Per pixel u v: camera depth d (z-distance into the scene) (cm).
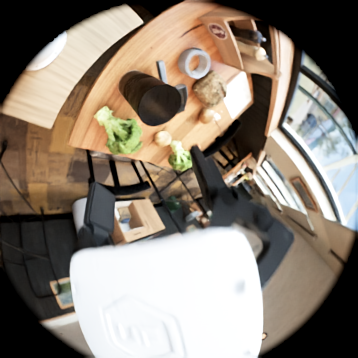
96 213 8.6
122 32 11.7
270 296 107.2
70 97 57.8
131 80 21.4
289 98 43.6
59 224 143.1
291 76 27.5
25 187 77.7
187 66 27.0
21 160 57.7
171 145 62.0
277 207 304.0
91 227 8.1
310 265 88.9
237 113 68.6
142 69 25.8
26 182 75.7
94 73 54.1
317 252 91.7
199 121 57.2
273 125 77.1
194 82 37.7
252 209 5.8
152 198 320.5
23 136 47.1
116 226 192.8
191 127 61.6
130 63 22.4
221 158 343.9
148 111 29.1
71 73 14.5
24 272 53.9
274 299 94.8
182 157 66.5
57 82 13.8
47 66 8.4
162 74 26.8
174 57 25.6
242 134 176.1
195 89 37.9
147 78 19.8
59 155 90.1
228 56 25.8
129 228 246.0
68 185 127.3
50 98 15.7
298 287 76.6
